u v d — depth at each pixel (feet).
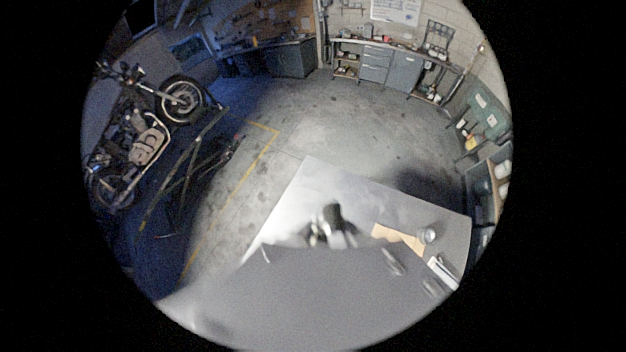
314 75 8.557
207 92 4.180
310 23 6.314
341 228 0.314
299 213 1.107
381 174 3.637
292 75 8.306
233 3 6.322
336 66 8.430
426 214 0.755
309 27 6.605
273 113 6.548
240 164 4.952
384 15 3.752
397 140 4.226
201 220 3.615
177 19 4.986
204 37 10.757
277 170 4.504
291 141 5.190
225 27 8.931
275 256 0.172
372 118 5.151
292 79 8.705
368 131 4.776
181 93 3.132
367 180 1.162
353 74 6.645
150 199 2.274
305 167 1.397
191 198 4.126
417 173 3.251
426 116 4.572
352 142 4.621
